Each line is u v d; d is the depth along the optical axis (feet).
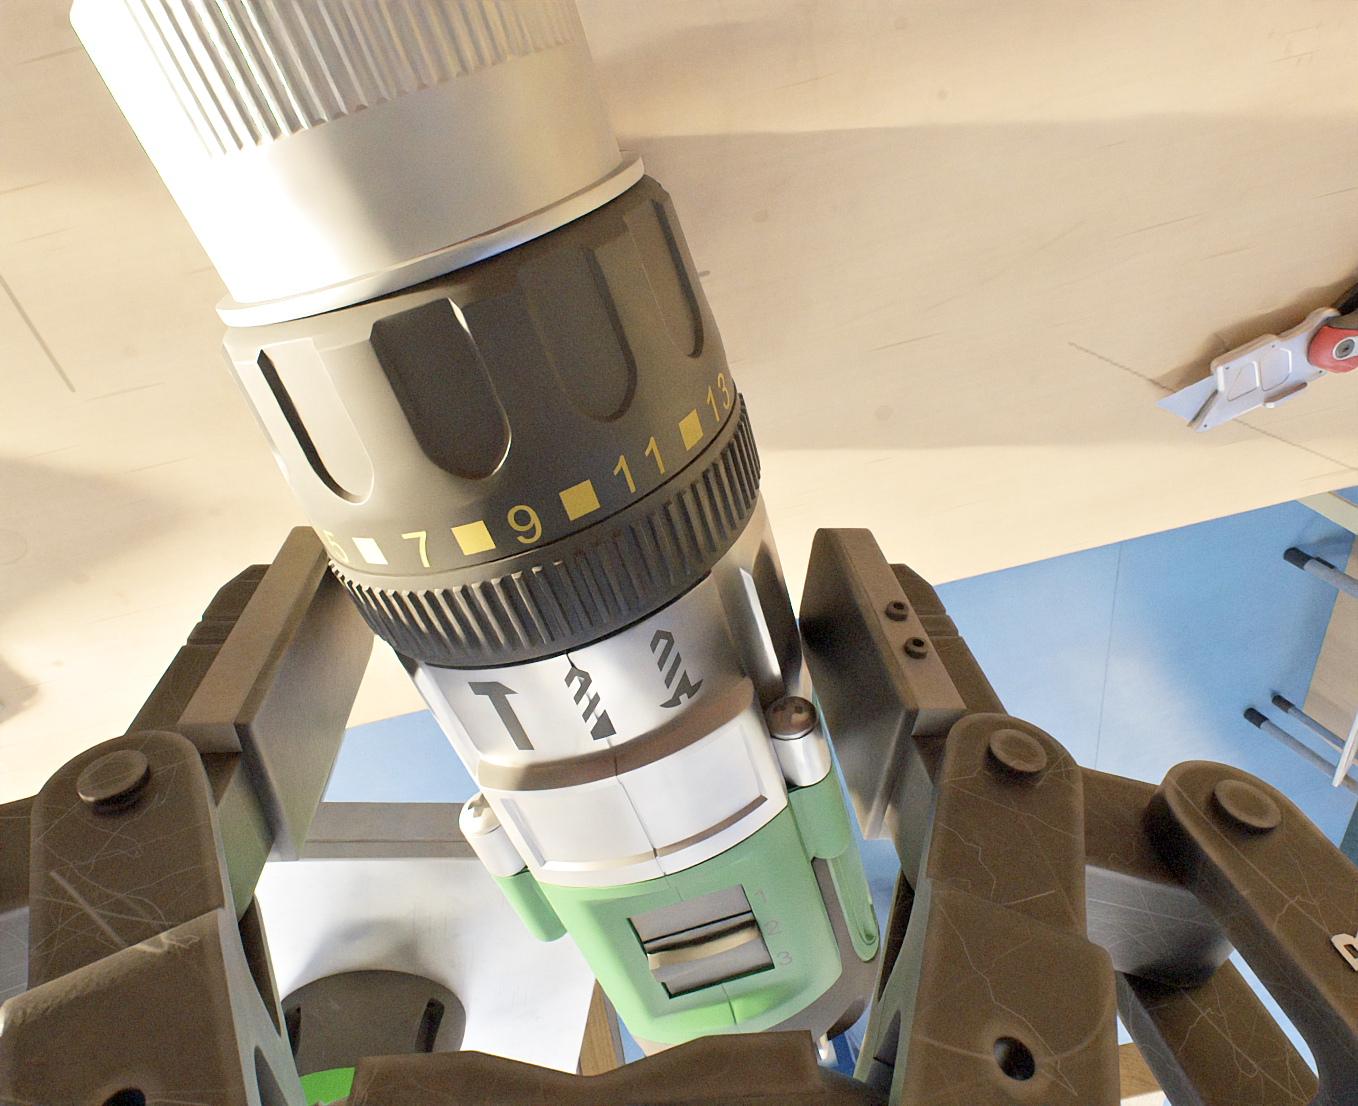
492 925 2.017
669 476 0.271
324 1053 1.904
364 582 0.285
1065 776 0.241
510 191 0.230
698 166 0.886
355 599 0.304
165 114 0.217
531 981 2.161
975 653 5.340
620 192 0.253
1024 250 0.982
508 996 2.182
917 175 0.921
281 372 0.243
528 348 0.232
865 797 0.303
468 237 0.228
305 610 0.290
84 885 0.196
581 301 0.240
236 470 1.000
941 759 0.251
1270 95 0.926
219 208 0.228
